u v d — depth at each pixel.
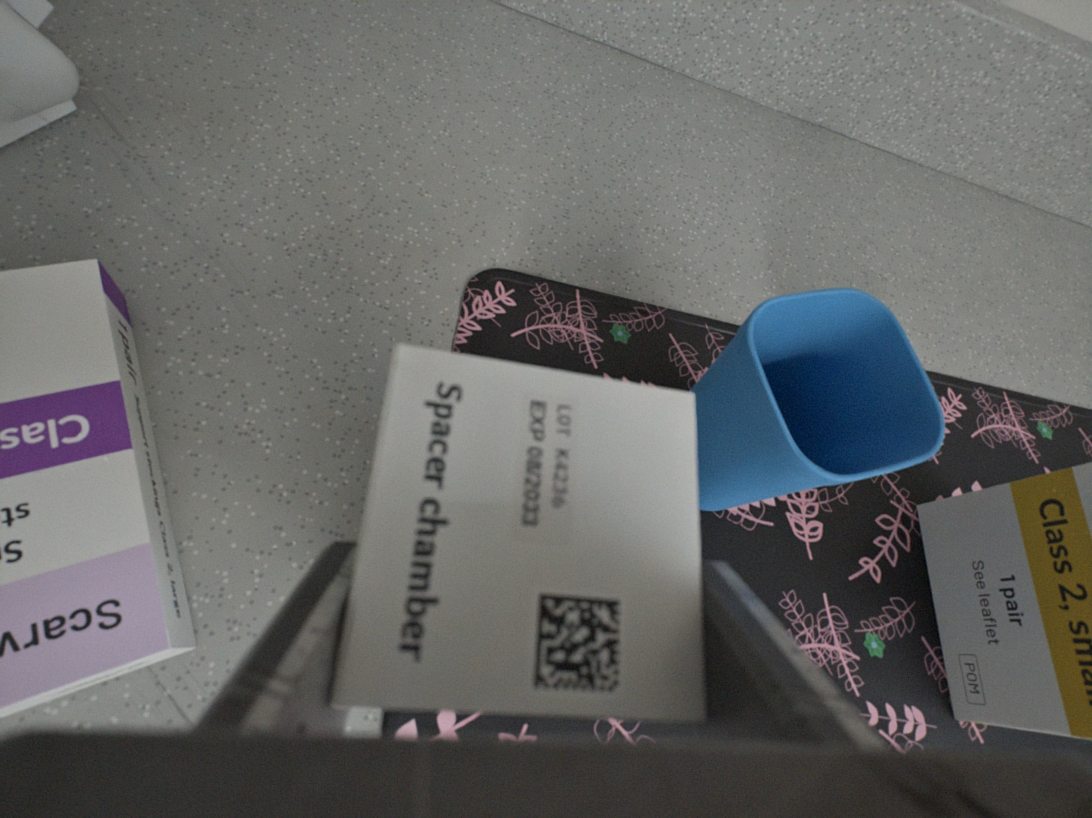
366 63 0.318
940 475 0.316
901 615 0.280
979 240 0.397
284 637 0.077
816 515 0.288
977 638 0.263
